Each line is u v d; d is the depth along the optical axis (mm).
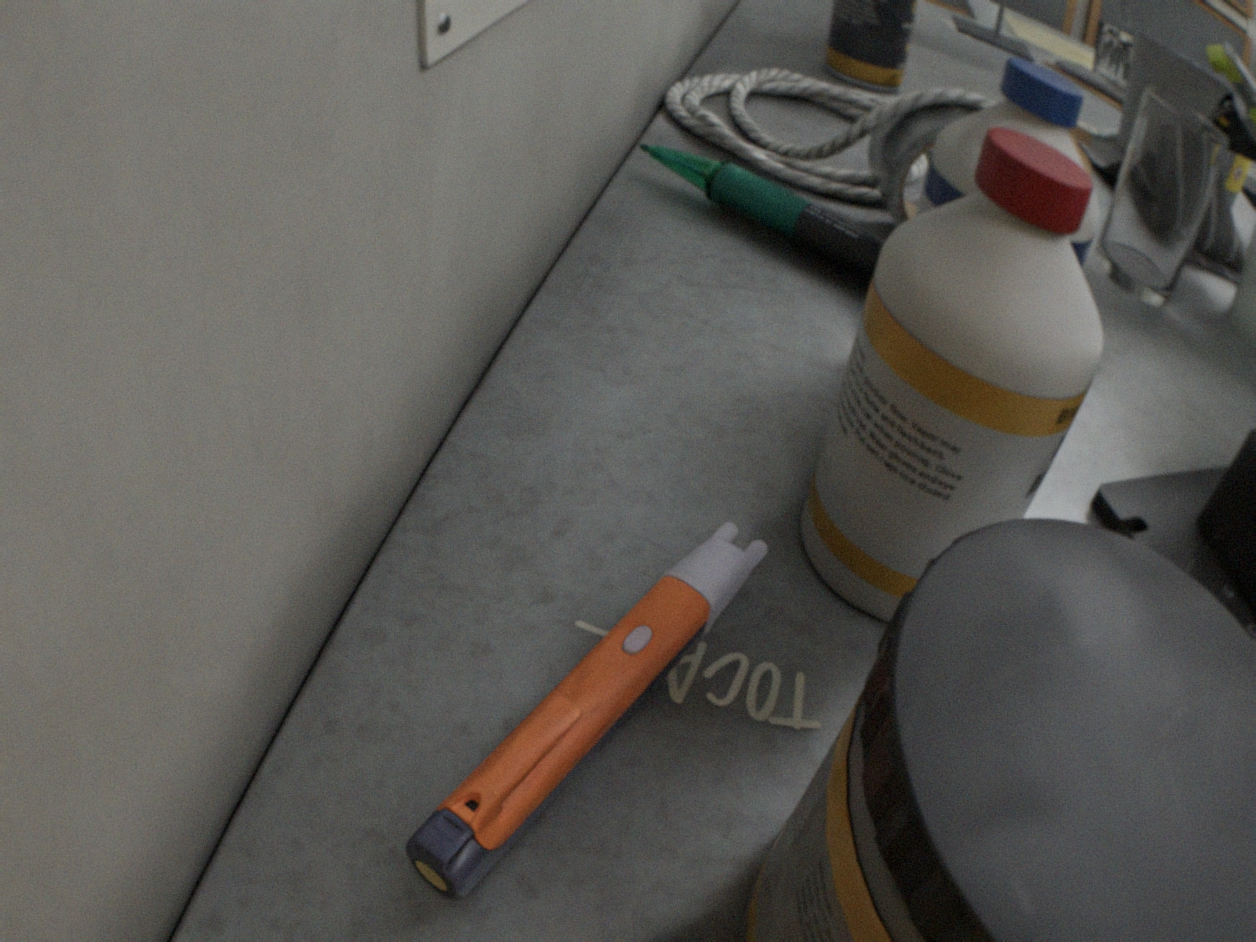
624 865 269
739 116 501
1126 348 406
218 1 137
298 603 289
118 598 196
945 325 210
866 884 163
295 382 238
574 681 273
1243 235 546
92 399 163
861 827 164
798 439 353
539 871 269
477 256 329
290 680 302
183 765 249
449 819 248
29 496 156
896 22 508
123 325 162
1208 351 418
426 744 289
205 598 233
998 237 193
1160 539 320
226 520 230
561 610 312
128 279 158
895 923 155
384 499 328
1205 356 414
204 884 268
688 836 273
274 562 264
